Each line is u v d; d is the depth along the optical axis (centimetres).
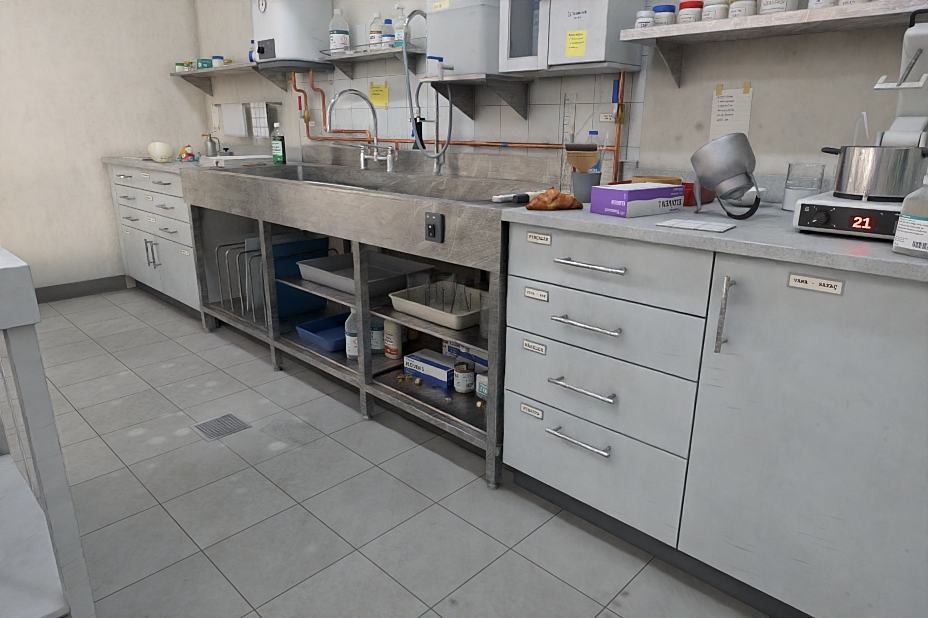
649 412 147.9
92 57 382.0
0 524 149.5
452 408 209.6
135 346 314.1
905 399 109.7
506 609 144.9
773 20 154.7
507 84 229.4
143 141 413.1
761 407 128.4
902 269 103.5
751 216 154.3
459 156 269.7
